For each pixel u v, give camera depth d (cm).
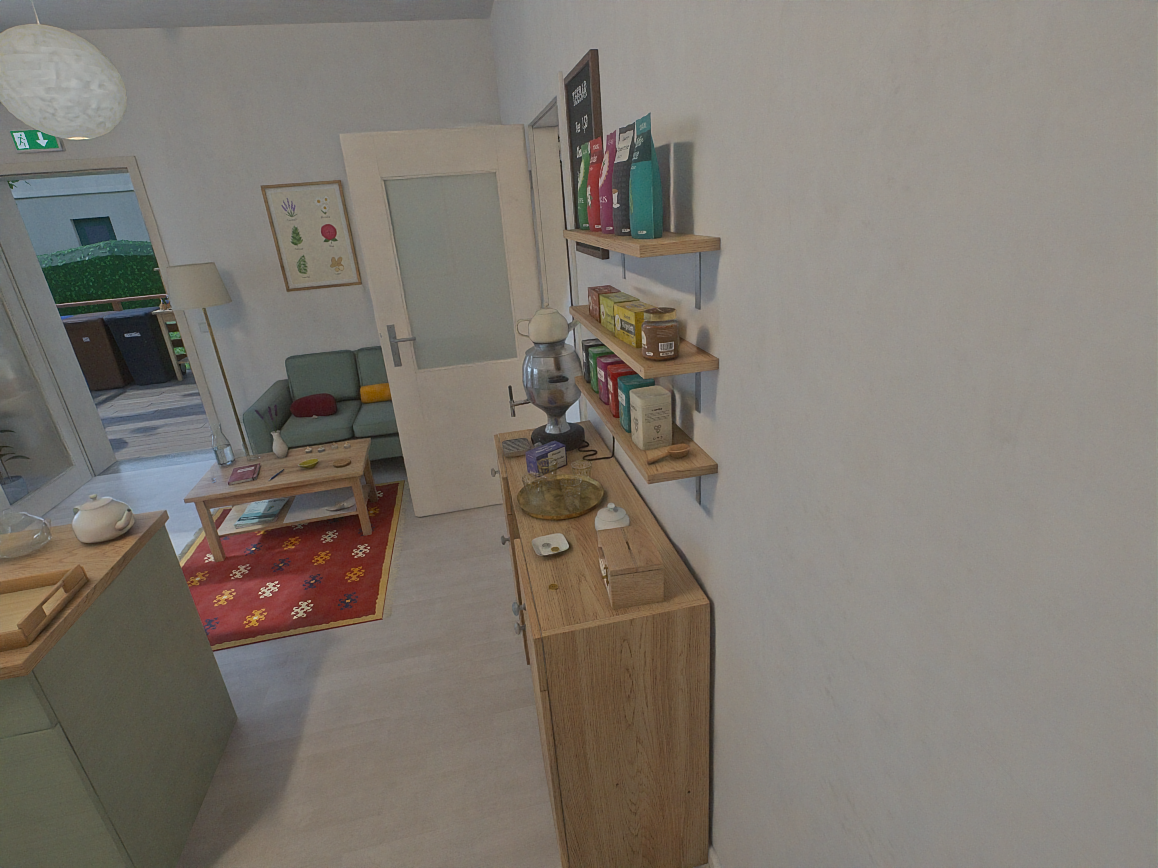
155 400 648.3
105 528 169.7
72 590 147.5
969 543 58.3
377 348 444.1
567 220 229.2
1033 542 51.3
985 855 62.1
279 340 449.6
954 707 63.5
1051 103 44.6
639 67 130.9
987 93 49.6
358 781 193.4
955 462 58.6
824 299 76.1
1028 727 54.6
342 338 458.4
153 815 165.1
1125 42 39.3
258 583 303.1
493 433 347.0
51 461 445.7
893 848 78.2
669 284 131.7
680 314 127.6
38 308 420.4
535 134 297.4
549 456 197.2
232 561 324.8
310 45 391.4
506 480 199.5
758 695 115.3
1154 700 43.4
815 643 90.7
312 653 252.0
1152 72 38.1
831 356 76.3
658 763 144.6
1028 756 55.0
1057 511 48.8
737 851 140.9
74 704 141.8
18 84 235.7
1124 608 44.6
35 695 131.1
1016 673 55.0
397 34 399.1
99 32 367.4
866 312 68.5
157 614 180.6
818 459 82.7
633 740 140.2
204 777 193.6
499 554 312.4
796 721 100.8
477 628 259.0
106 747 150.5
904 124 58.9
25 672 126.8
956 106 52.7
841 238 71.0
